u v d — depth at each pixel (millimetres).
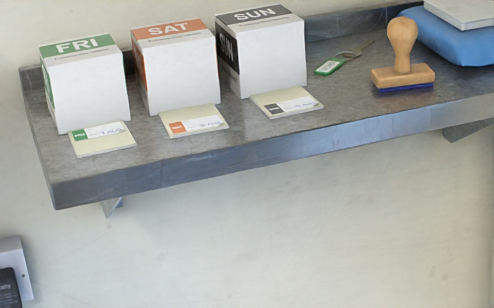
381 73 977
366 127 927
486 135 1286
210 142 898
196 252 1215
